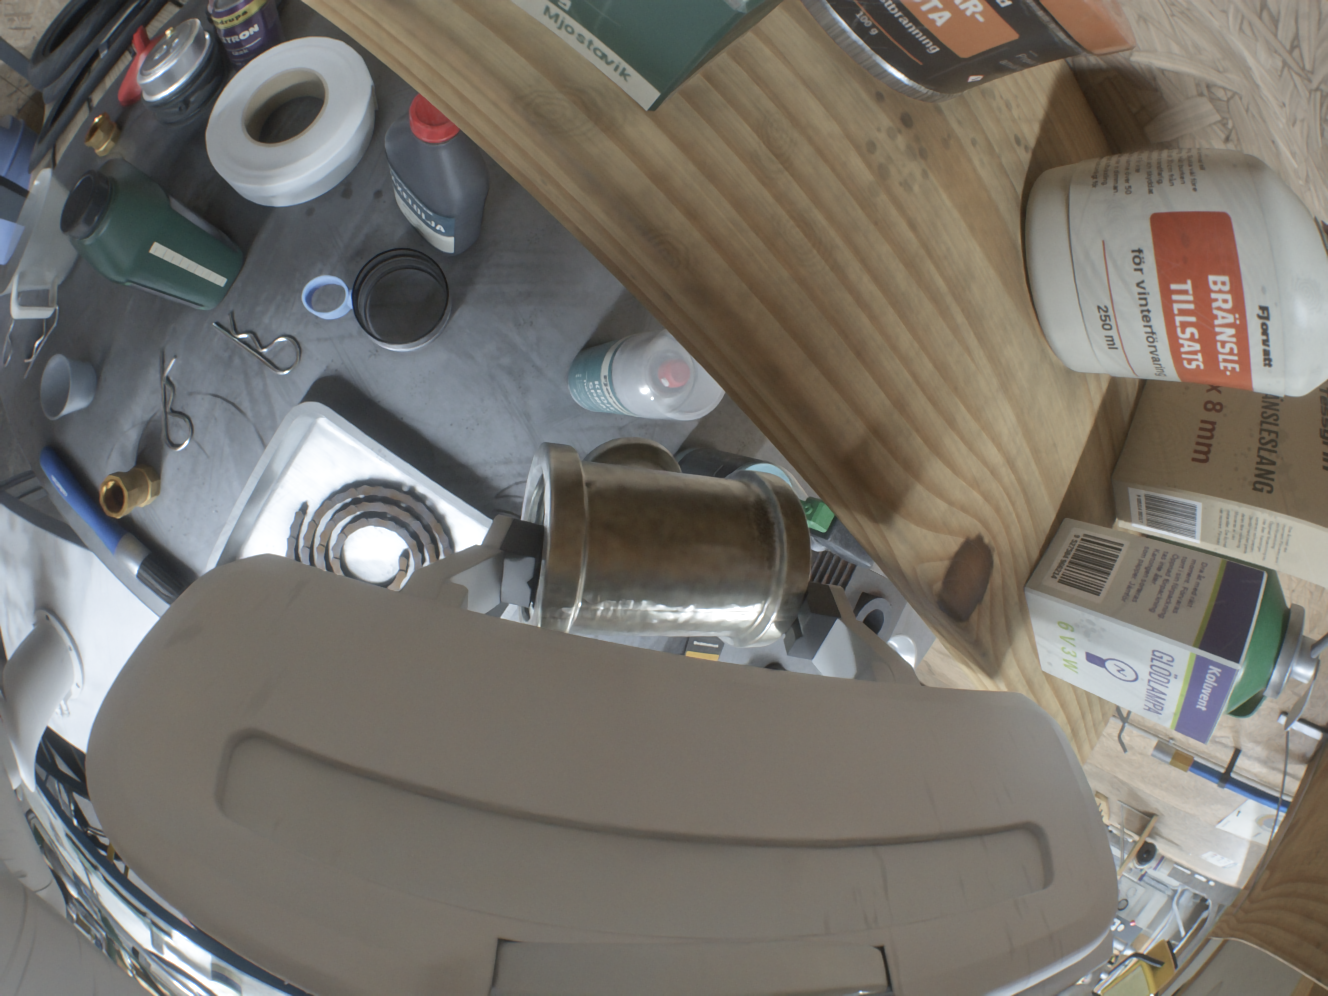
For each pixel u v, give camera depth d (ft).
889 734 0.292
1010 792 0.261
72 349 0.827
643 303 0.280
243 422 1.178
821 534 1.021
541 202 0.246
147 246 0.608
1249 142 0.193
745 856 0.213
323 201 1.155
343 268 1.226
